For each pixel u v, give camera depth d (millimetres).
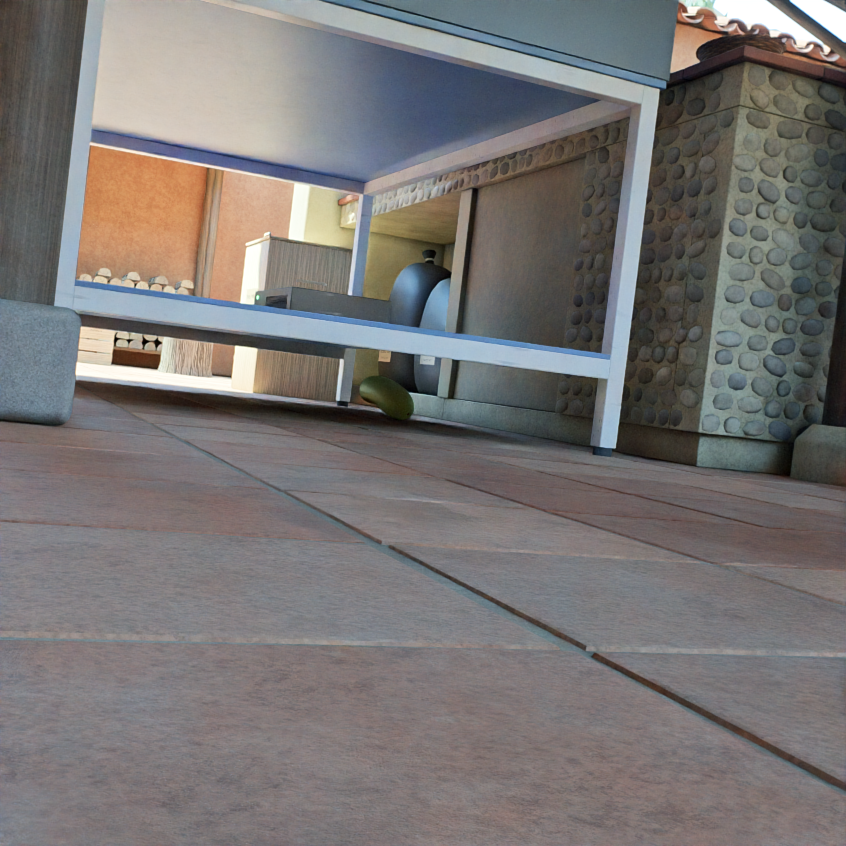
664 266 2731
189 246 8938
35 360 1457
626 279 2551
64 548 606
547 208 3407
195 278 8910
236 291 9102
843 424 2493
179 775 296
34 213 1483
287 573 611
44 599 478
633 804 313
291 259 4752
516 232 3593
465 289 3929
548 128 2928
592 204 3092
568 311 3158
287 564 640
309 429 2203
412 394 4279
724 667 501
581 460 2241
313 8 2216
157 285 8454
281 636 463
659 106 2823
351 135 3419
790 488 2117
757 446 2624
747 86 2521
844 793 353
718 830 301
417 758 331
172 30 2541
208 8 2352
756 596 725
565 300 3243
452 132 3221
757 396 2590
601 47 2464
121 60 2856
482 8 2343
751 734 400
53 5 1474
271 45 2567
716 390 2547
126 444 1338
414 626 513
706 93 2639
